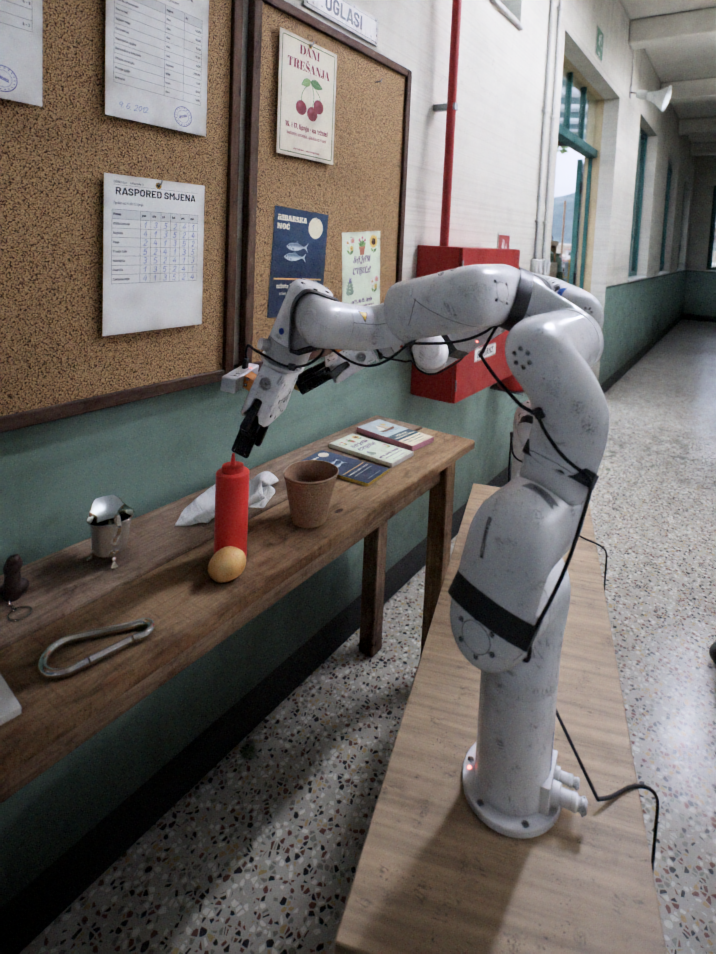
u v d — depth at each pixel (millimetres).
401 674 1644
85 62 937
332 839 1186
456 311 671
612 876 596
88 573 896
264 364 877
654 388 5248
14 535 915
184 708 1243
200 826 1199
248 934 1019
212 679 1306
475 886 580
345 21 1514
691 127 7880
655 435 3902
